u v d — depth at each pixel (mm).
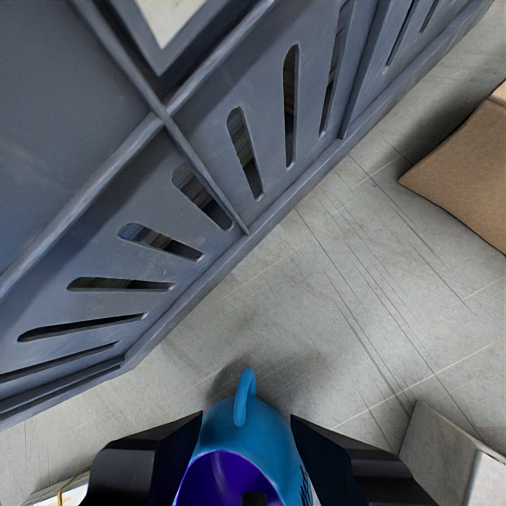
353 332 169
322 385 167
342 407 159
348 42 102
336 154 182
